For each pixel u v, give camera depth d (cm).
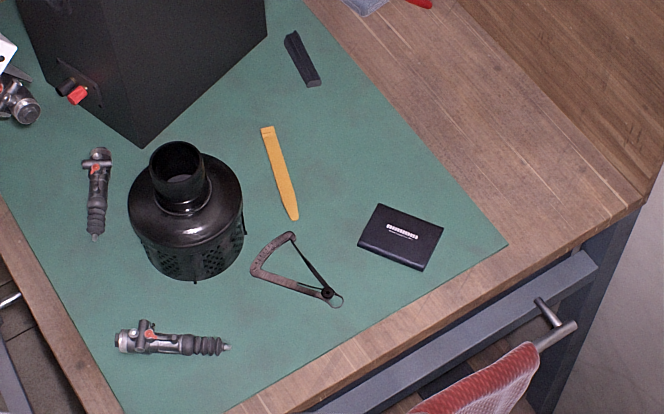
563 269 126.0
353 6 129.1
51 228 114.6
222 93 123.6
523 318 124.0
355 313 108.6
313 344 106.9
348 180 117.0
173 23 110.6
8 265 112.8
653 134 108.0
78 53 111.7
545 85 122.2
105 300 109.9
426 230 112.4
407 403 168.9
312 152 119.0
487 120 121.4
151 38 109.0
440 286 110.5
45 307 110.1
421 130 120.9
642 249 124.6
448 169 118.0
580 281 125.8
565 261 126.6
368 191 116.2
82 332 108.1
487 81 124.3
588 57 111.6
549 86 121.5
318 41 127.4
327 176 117.4
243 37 123.6
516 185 116.8
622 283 132.9
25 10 113.1
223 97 123.3
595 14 106.6
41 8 109.7
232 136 120.4
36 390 195.4
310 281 110.6
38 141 120.6
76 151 119.8
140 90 112.6
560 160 118.4
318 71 125.0
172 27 110.9
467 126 121.0
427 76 124.9
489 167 118.1
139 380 105.3
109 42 104.2
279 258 112.1
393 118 121.3
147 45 109.1
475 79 124.5
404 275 110.8
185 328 108.1
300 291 109.9
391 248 111.3
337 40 128.0
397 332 107.9
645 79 104.6
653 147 109.1
